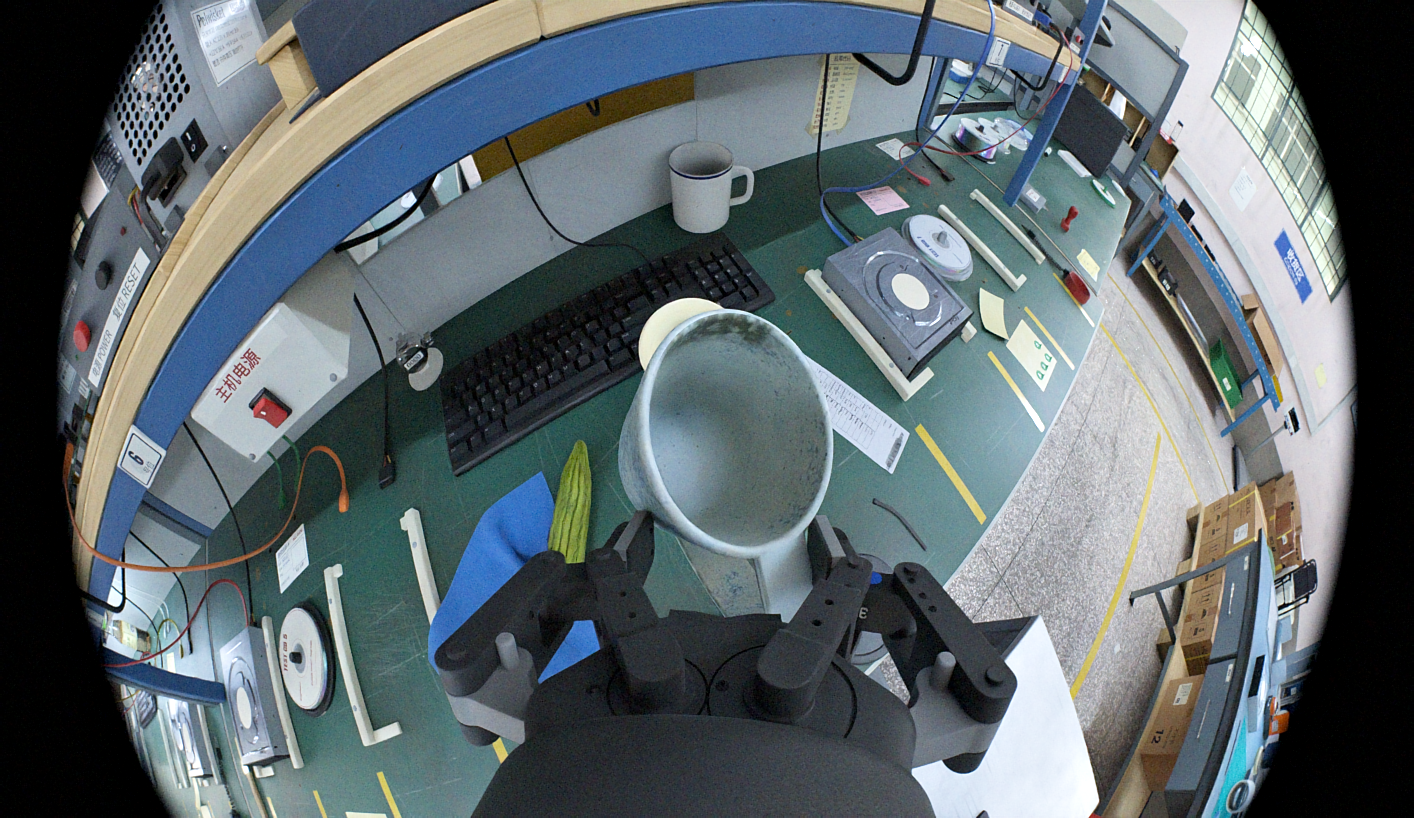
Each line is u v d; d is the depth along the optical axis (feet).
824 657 0.215
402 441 1.259
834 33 0.530
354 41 0.195
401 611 0.972
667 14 0.393
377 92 0.252
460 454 1.175
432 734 0.798
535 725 0.180
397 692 0.840
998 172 2.310
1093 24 0.835
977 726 0.172
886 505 1.174
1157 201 4.919
